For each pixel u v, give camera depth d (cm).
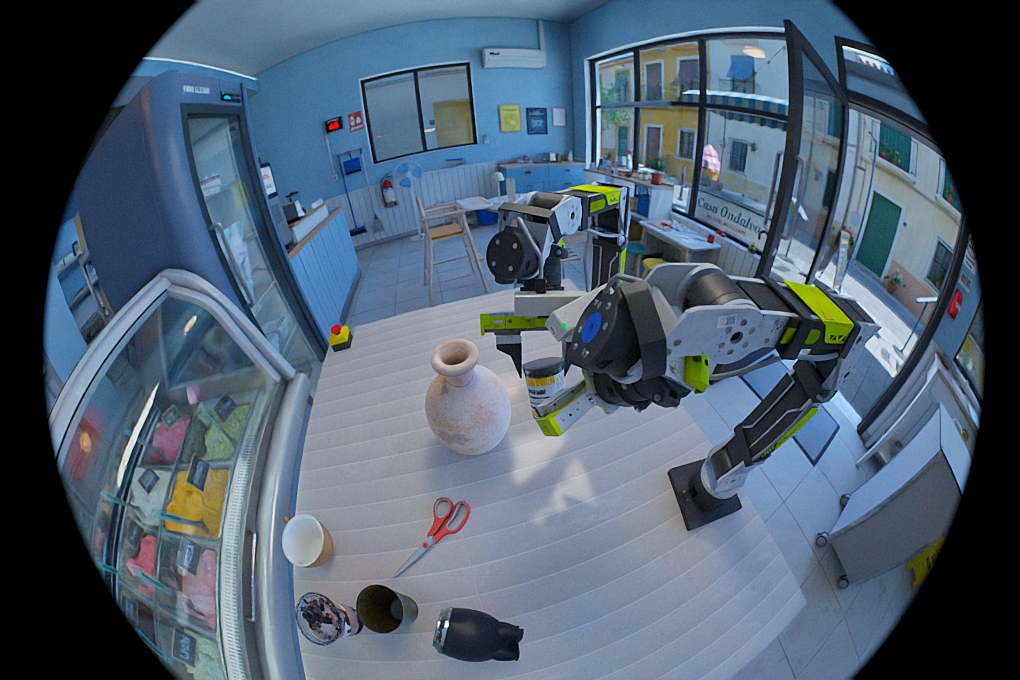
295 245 156.5
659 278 21.8
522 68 287.2
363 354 88.1
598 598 35.4
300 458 71.4
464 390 47.5
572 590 37.2
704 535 40.1
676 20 114.2
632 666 24.2
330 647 25.3
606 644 28.5
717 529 40.2
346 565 39.6
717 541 38.4
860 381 128.5
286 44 126.1
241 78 124.5
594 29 210.0
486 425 48.4
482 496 52.4
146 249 32.1
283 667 17.9
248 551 34.7
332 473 55.6
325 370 83.2
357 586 36.7
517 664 27.2
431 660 27.2
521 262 32.8
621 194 46.3
